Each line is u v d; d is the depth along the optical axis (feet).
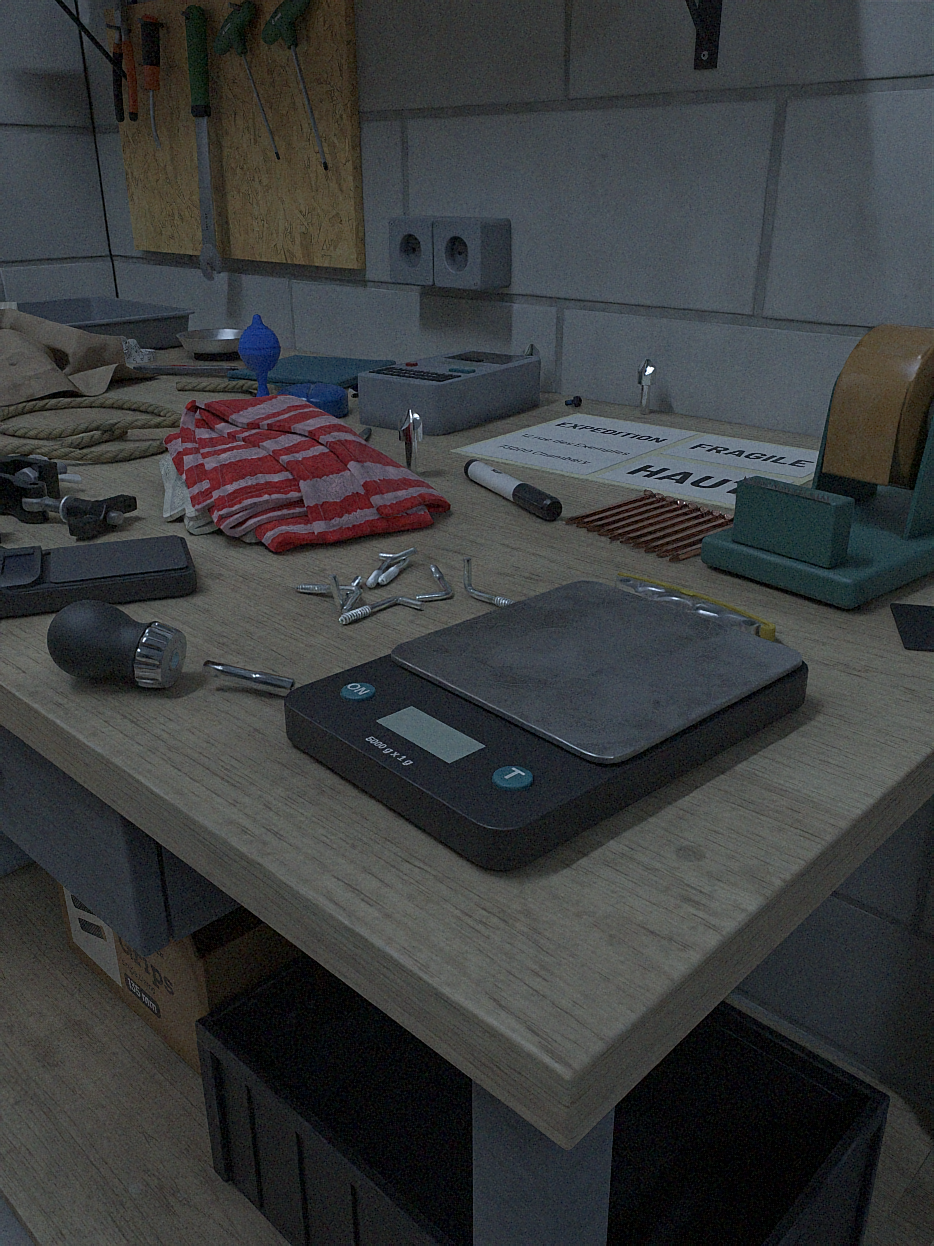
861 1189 3.070
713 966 1.167
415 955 1.147
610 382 3.860
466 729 1.461
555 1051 1.022
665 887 1.253
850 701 1.687
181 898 1.981
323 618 2.013
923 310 3.033
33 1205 3.371
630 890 1.248
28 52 5.422
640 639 1.698
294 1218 3.153
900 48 2.884
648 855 1.311
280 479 2.430
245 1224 3.301
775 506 2.085
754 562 2.139
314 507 2.390
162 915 1.959
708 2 3.197
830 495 2.035
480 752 1.403
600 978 1.113
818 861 1.321
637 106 3.480
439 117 4.066
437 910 1.216
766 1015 4.226
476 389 3.491
